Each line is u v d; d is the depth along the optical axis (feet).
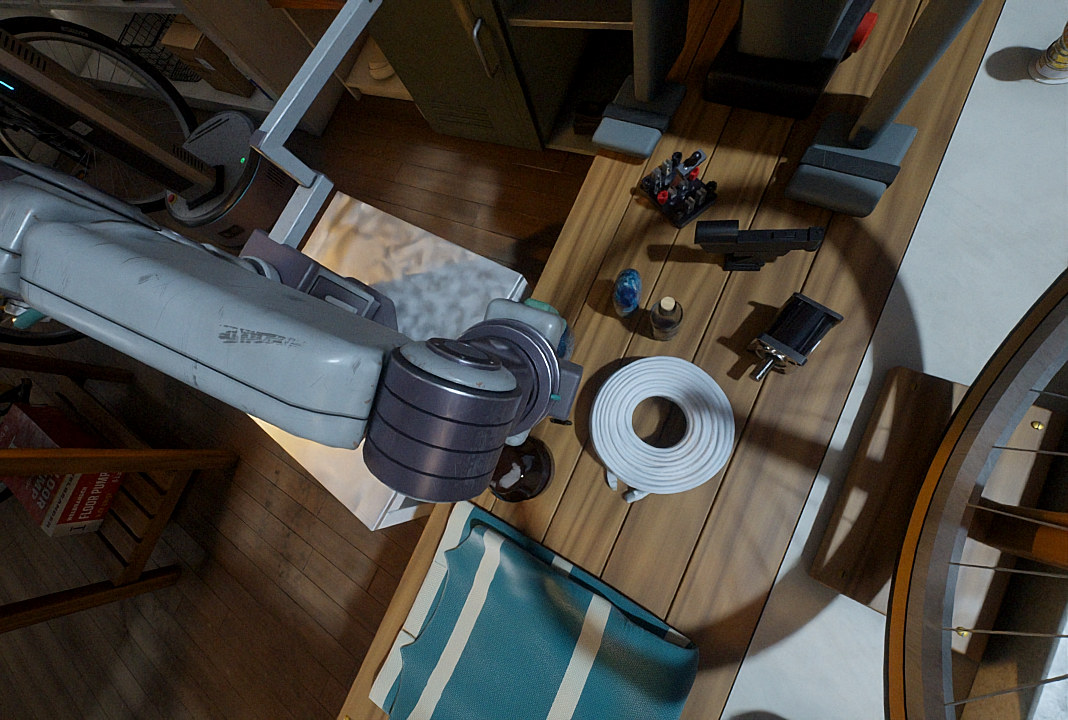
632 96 1.931
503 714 1.568
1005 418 1.115
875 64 1.694
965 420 1.206
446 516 1.897
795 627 1.389
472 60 3.307
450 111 4.090
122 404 5.834
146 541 4.283
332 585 4.056
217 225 4.819
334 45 1.704
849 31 1.600
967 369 1.385
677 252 1.802
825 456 1.465
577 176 4.131
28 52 3.271
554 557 1.652
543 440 1.821
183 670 4.445
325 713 3.787
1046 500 1.230
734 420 1.584
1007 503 1.235
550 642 1.557
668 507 1.595
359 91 5.483
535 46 3.299
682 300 1.749
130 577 4.278
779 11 1.459
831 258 1.593
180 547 4.854
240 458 4.842
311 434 0.403
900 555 1.220
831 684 1.328
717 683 1.424
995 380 1.168
